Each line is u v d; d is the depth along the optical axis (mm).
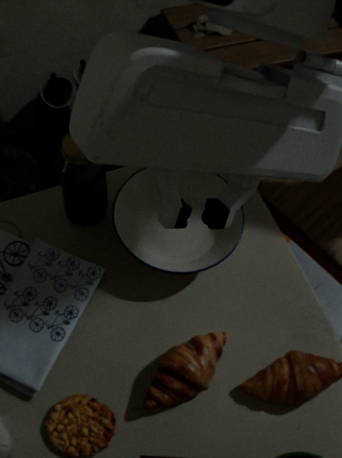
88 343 667
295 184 949
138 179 753
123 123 307
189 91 320
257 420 632
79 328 676
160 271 727
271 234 771
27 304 673
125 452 601
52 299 678
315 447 618
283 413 639
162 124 320
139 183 755
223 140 346
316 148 388
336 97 373
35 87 1736
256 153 364
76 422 604
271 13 292
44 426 608
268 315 706
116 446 604
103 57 303
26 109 1802
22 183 1645
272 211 937
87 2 1535
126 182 741
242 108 344
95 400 622
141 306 699
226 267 738
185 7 1652
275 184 945
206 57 303
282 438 622
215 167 354
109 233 750
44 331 653
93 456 590
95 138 302
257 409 640
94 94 302
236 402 643
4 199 1629
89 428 602
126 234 716
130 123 310
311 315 710
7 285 692
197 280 724
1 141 1705
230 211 391
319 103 368
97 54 310
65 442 591
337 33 1656
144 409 630
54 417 604
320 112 377
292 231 924
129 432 614
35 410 617
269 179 949
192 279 725
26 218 752
